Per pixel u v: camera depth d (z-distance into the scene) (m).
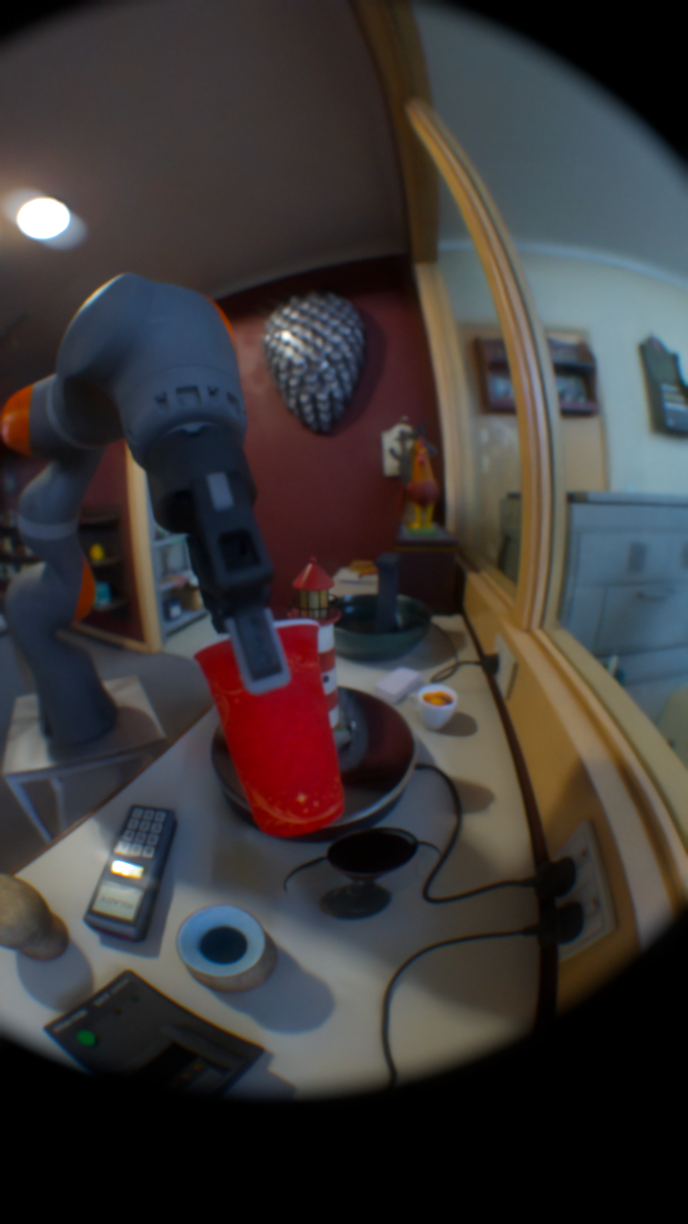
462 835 0.215
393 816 0.271
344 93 0.372
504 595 0.596
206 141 0.615
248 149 0.677
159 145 0.596
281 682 0.138
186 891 0.188
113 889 0.159
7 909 0.078
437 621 0.837
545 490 0.393
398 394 1.422
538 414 0.380
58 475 0.533
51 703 0.606
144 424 0.197
